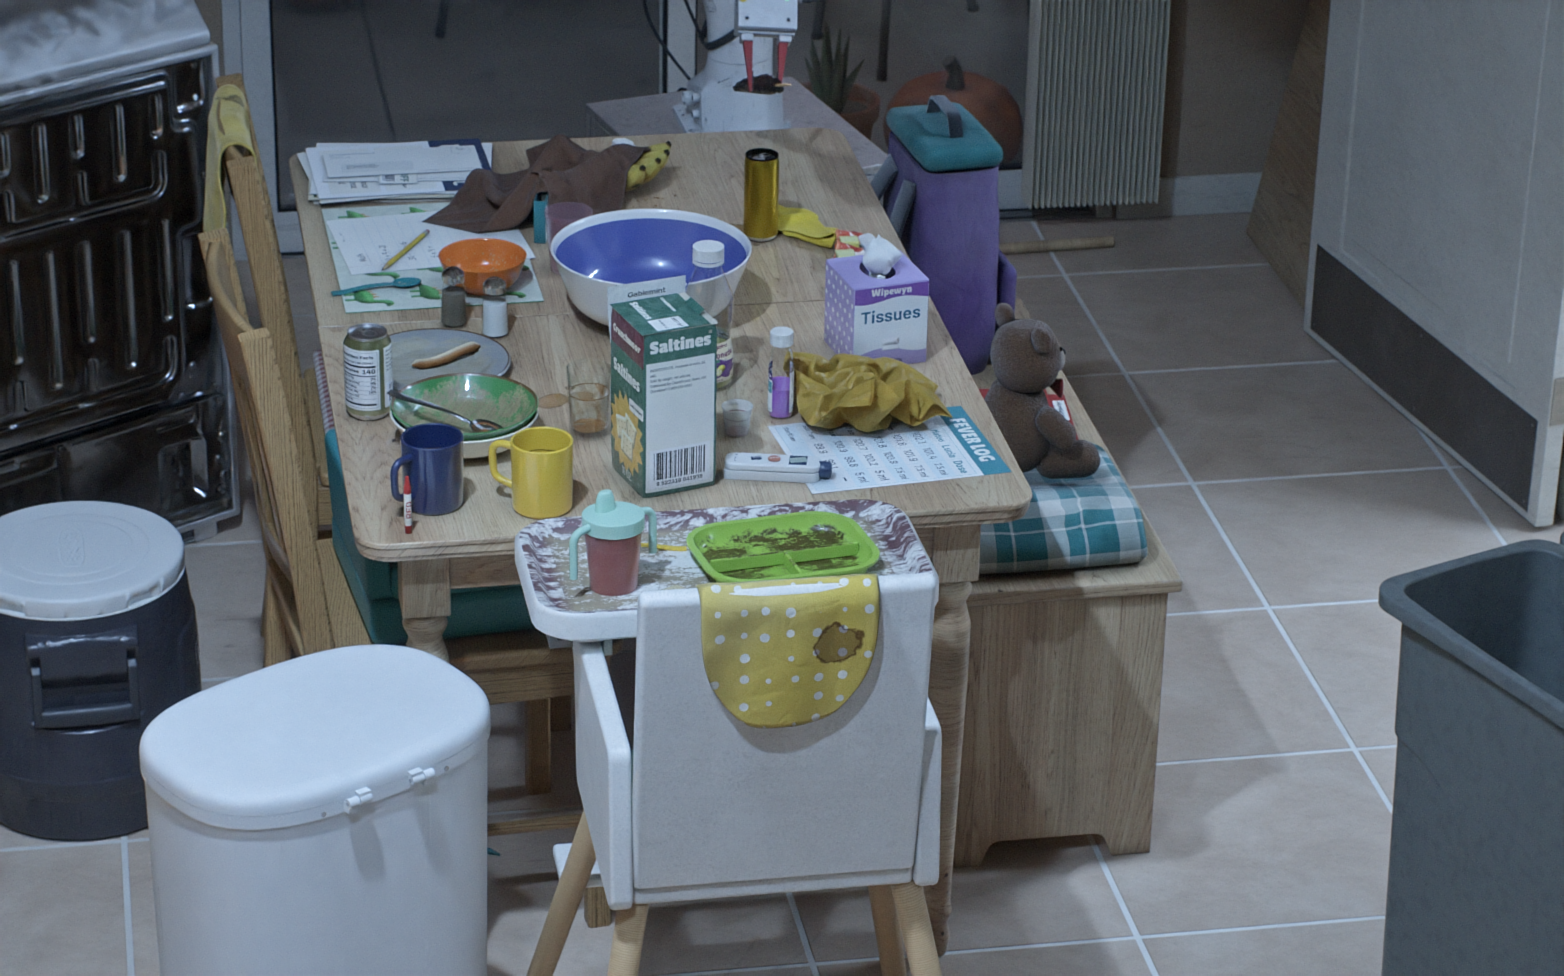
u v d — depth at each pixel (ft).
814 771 15.045
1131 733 18.743
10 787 18.817
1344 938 18.411
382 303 18.680
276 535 17.539
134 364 21.064
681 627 14.550
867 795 15.158
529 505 16.643
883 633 14.731
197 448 21.622
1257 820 19.362
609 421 17.565
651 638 14.554
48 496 20.936
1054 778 18.777
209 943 15.701
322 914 15.670
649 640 14.558
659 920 18.429
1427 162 22.882
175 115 20.722
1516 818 14.976
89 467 21.124
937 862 15.385
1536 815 14.865
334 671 16.246
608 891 15.223
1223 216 26.470
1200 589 21.567
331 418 19.524
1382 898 18.735
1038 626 18.388
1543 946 15.019
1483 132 22.215
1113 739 18.739
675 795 14.992
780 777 15.033
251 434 17.442
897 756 15.076
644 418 16.697
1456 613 15.650
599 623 15.571
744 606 14.527
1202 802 19.507
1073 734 18.686
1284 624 21.219
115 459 21.221
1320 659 20.871
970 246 20.059
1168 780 19.695
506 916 18.433
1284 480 22.822
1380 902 18.702
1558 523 22.391
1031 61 25.509
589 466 17.147
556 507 16.658
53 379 20.772
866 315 17.999
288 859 15.487
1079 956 18.225
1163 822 19.326
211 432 21.591
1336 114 23.861
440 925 16.116
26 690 18.538
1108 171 25.860
